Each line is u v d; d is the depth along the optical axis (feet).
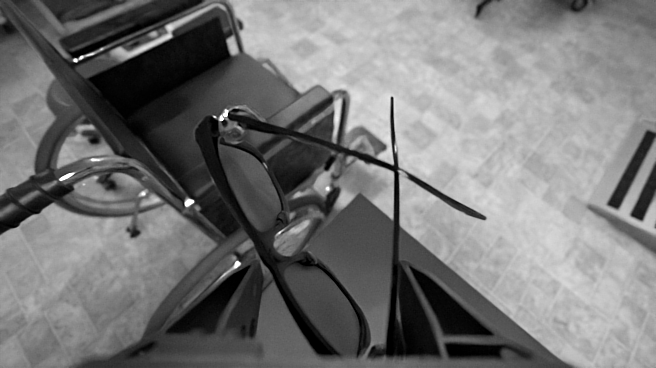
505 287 3.776
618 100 5.535
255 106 2.571
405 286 0.376
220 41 2.735
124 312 3.402
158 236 3.841
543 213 4.313
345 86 5.315
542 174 4.641
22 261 3.603
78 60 1.991
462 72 5.665
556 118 5.229
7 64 5.117
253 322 0.372
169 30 4.851
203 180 1.482
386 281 1.273
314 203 2.585
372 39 5.986
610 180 4.612
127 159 1.085
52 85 3.225
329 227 1.376
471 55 5.920
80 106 1.204
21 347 3.187
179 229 3.900
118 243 3.770
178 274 3.632
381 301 1.234
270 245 0.417
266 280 3.526
